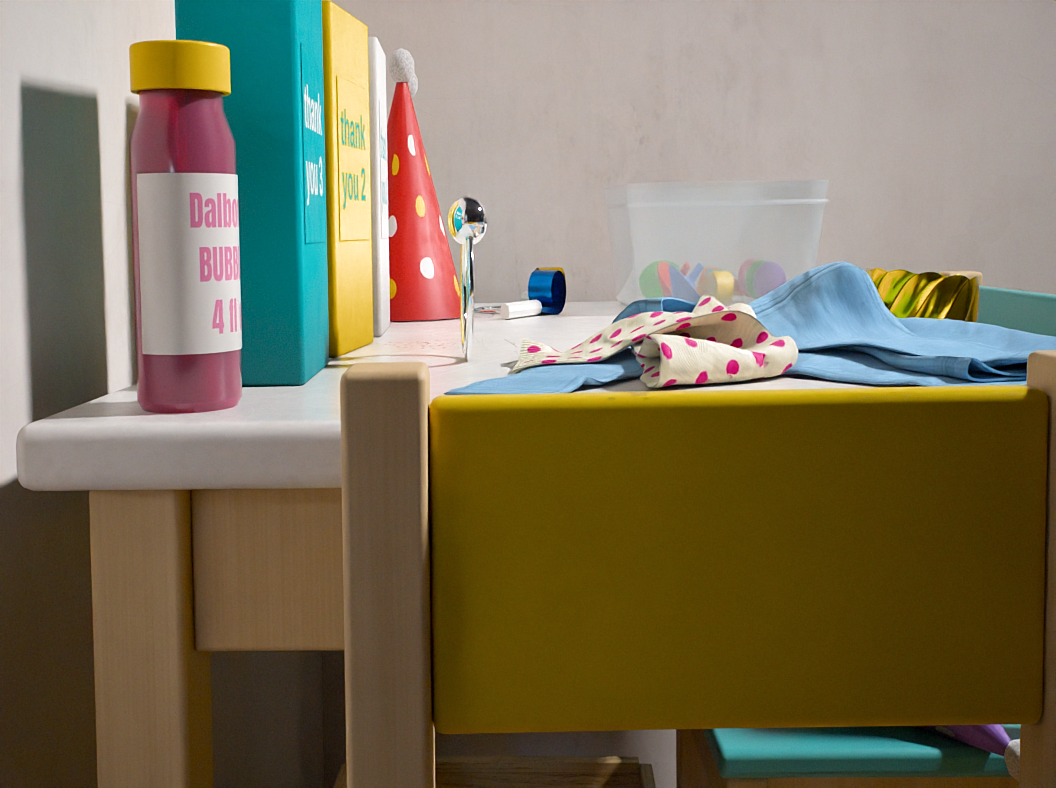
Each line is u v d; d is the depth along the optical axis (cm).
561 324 89.7
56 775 58.2
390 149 96.6
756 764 83.9
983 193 118.0
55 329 58.3
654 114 118.6
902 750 84.1
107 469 46.1
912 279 68.5
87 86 62.6
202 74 48.0
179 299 48.0
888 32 117.2
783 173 118.5
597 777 100.6
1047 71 117.0
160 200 47.7
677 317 59.4
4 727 52.8
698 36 117.9
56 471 46.2
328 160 67.8
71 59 60.5
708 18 117.7
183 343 48.1
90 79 63.0
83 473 46.2
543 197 119.5
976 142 117.7
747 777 84.1
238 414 48.0
